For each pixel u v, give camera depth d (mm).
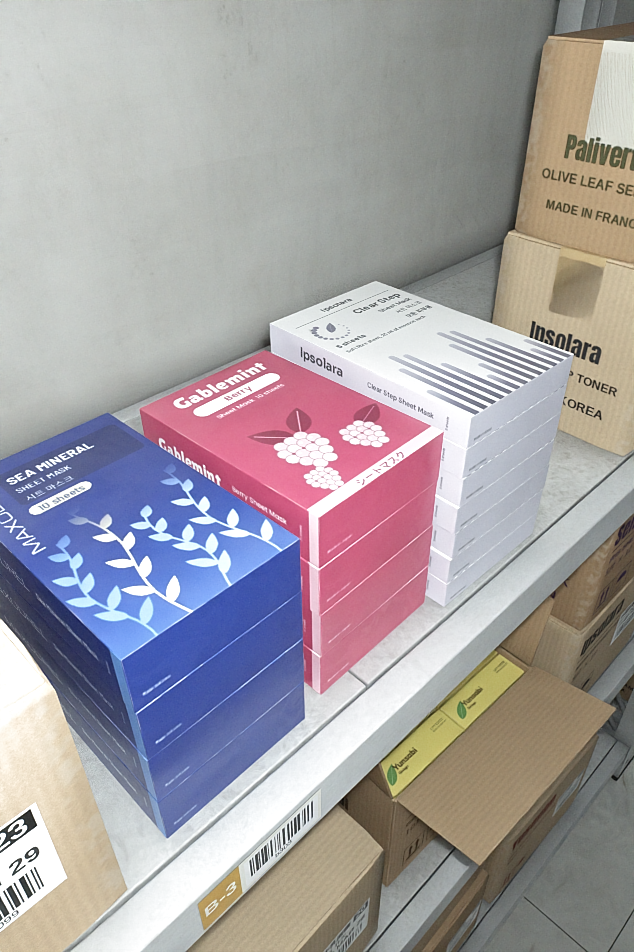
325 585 457
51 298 730
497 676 935
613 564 914
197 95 749
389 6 880
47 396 775
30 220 682
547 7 1099
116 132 705
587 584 910
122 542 402
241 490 467
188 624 363
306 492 437
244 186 841
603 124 629
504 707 880
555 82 643
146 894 413
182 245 815
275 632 427
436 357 545
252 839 438
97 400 822
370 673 535
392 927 881
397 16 896
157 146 742
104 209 730
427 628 569
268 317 959
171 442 505
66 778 330
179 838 438
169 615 359
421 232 1115
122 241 760
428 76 980
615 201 650
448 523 538
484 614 582
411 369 531
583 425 768
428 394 502
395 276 1116
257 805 455
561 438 781
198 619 367
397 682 529
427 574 571
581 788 1613
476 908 1296
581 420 767
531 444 567
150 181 753
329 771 474
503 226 1274
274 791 463
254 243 888
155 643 350
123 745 411
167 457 467
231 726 436
